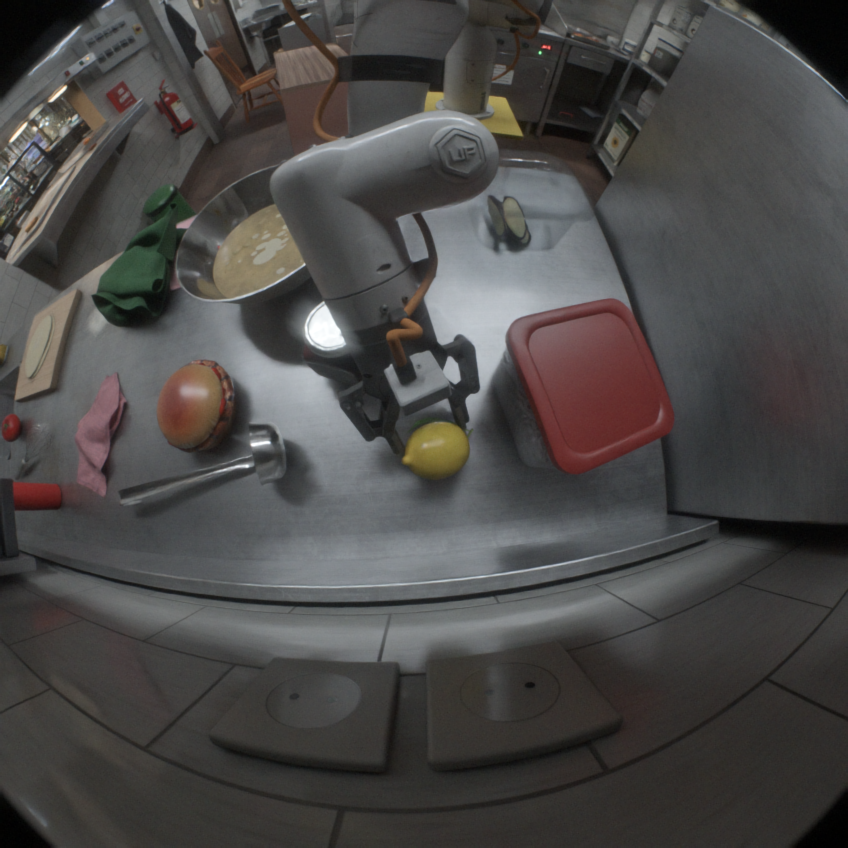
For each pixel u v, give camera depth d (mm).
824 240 77
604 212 409
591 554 272
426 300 398
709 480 298
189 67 715
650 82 743
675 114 164
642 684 109
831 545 125
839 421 111
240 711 103
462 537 367
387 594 263
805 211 82
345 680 142
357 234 167
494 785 72
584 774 66
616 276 407
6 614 90
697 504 320
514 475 374
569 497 371
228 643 189
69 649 106
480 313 396
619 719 83
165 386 317
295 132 839
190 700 111
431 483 373
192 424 315
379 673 150
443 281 401
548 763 78
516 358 262
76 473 371
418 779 79
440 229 412
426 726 114
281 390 385
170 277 385
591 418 258
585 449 255
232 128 1584
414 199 162
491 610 249
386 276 193
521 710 106
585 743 83
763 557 184
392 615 257
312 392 385
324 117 814
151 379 388
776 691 52
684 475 347
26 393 370
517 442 363
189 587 261
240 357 390
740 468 246
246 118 1536
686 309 300
